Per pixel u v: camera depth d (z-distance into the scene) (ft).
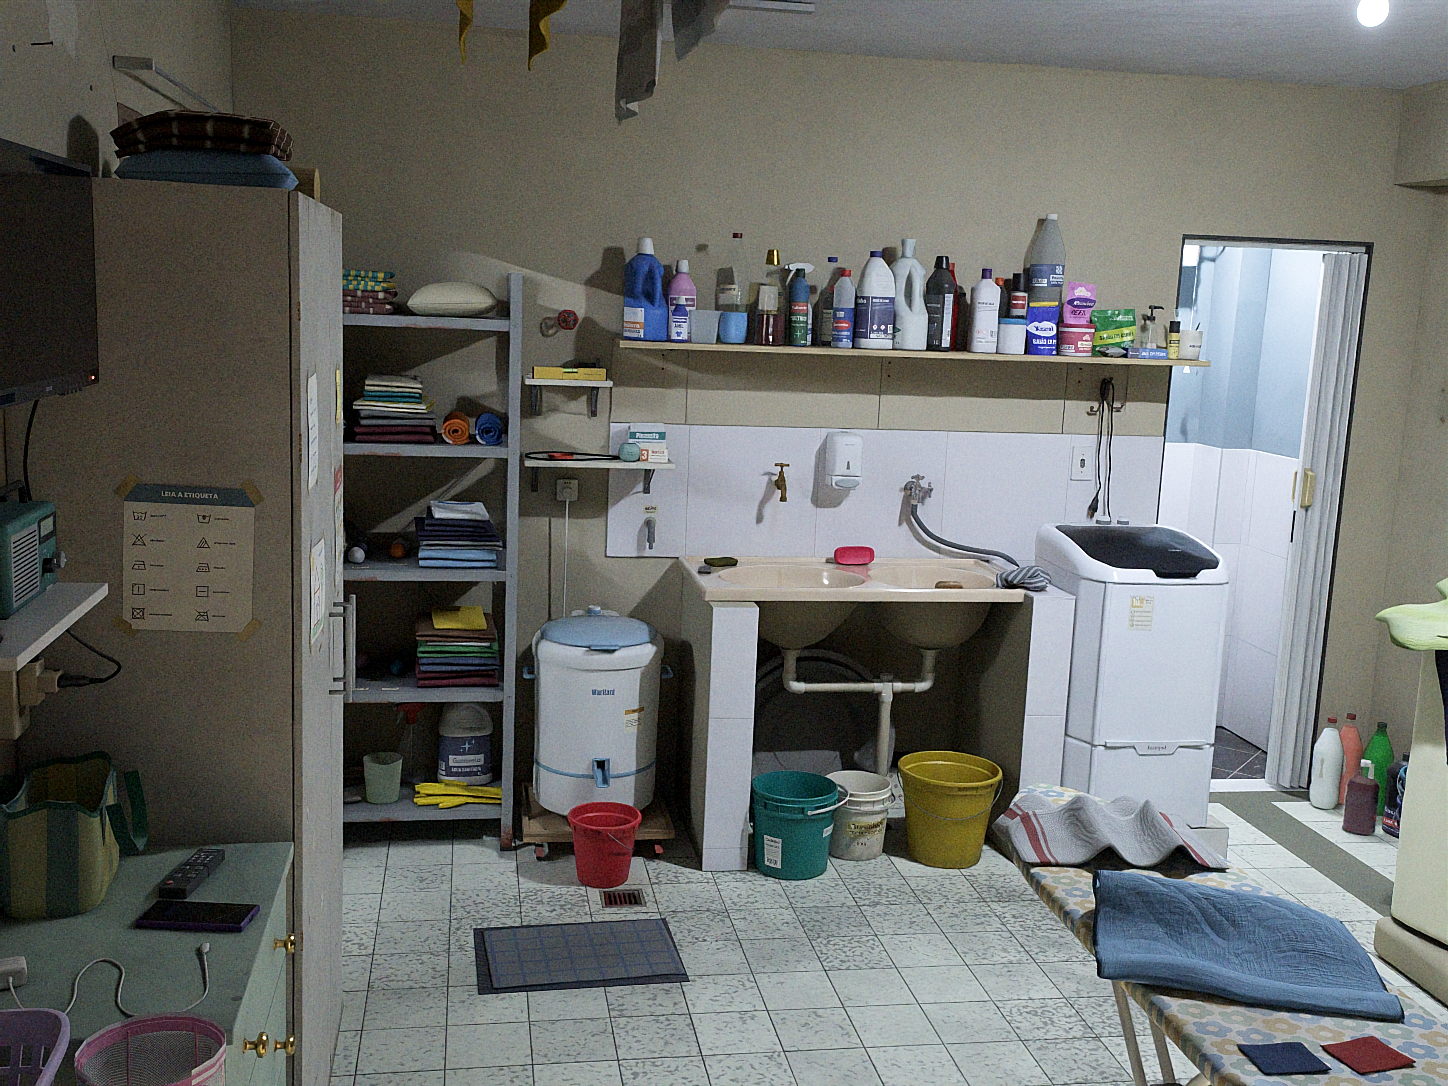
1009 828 8.076
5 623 6.247
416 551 15.326
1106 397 16.654
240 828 8.074
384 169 14.947
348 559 14.741
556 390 15.622
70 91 8.743
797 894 14.189
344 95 14.761
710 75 15.332
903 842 15.668
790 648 15.437
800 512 16.281
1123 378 16.687
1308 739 17.871
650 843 15.328
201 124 8.866
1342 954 6.579
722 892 14.163
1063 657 14.899
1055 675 14.918
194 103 12.591
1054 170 16.141
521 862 14.693
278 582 7.881
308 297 8.057
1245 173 16.515
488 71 14.956
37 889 7.003
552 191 15.264
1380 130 16.706
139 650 7.820
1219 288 20.019
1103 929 6.822
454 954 12.643
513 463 14.297
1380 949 13.337
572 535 15.921
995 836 15.729
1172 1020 6.088
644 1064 10.992
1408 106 16.595
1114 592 14.508
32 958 6.609
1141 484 16.919
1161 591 14.553
